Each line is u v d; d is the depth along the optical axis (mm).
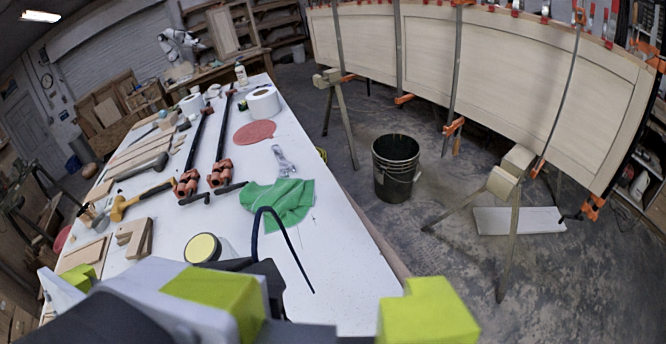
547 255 899
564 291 706
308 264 472
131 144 1234
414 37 899
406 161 1213
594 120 362
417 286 52
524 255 961
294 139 861
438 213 1338
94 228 625
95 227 662
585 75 341
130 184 861
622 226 719
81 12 2216
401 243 1244
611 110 294
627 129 252
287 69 4468
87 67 2807
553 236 963
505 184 585
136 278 59
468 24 639
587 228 879
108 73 3133
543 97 512
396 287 398
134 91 2370
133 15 2899
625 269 528
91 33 2418
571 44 339
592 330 460
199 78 2603
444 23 727
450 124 861
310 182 665
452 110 818
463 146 1770
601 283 596
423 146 1862
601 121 338
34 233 1288
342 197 601
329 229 533
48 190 3006
